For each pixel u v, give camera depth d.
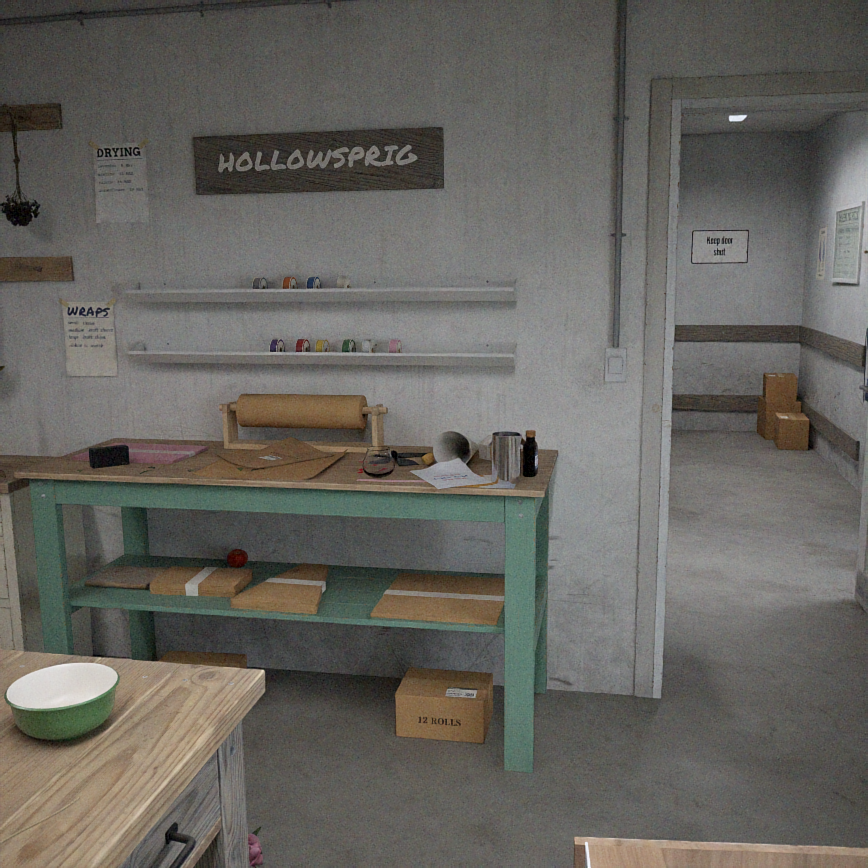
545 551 3.289
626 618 3.321
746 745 3.002
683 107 2.980
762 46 2.916
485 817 2.625
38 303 3.543
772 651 3.733
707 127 7.951
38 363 3.587
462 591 3.120
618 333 3.127
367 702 3.331
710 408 8.715
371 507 2.804
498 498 2.724
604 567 3.304
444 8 3.077
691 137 8.359
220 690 1.417
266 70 3.224
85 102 3.369
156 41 3.280
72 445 3.620
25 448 3.662
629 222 3.084
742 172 8.329
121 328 3.496
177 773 1.193
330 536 3.481
